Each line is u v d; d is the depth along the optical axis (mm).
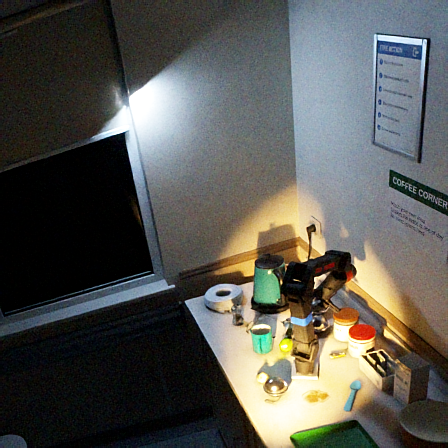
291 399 1938
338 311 1992
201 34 2115
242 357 2198
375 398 1830
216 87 2222
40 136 2341
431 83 1442
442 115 1435
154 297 2749
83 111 2294
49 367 2959
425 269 1698
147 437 3230
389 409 1777
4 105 2268
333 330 2165
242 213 2525
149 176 2411
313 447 1741
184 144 2341
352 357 2016
